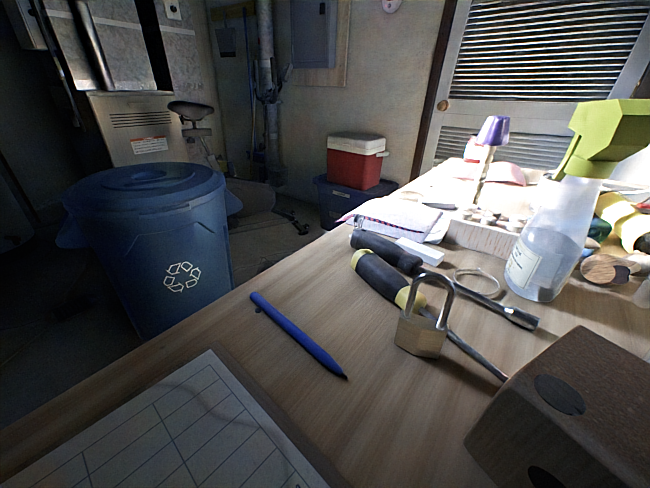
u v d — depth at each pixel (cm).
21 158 212.1
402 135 204.3
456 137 185.2
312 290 33.1
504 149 170.8
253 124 277.3
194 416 20.3
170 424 19.8
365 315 29.8
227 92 301.0
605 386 14.3
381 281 31.3
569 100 147.5
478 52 161.1
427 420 20.7
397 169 216.7
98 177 113.2
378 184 216.2
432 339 24.1
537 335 27.8
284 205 282.6
